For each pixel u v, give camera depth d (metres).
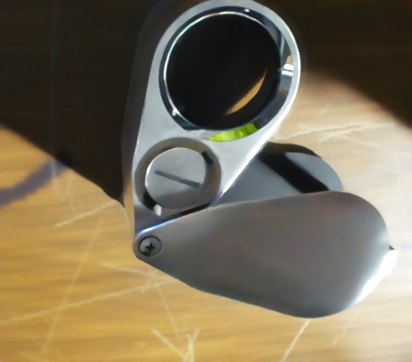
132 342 0.185
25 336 0.177
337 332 0.198
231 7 0.130
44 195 0.163
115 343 0.184
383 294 0.196
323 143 0.173
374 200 0.183
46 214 0.165
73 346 0.181
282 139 0.170
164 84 0.134
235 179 0.170
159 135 0.136
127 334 0.183
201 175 0.141
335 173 0.175
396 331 0.203
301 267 0.152
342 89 0.168
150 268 0.177
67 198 0.164
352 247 0.152
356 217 0.150
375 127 0.174
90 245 0.170
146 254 0.142
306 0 0.157
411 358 0.208
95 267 0.173
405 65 0.169
